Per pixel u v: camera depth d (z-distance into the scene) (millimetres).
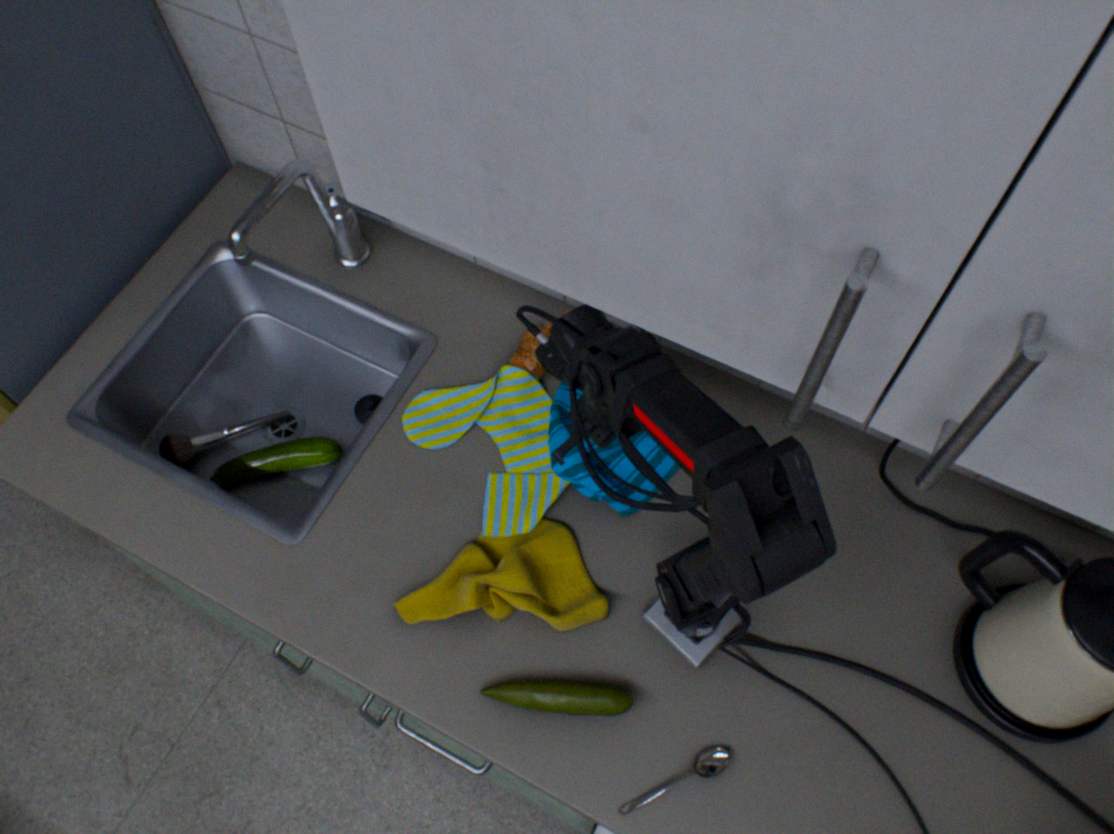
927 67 411
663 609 1116
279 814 1869
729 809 1029
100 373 1305
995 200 451
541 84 541
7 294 1223
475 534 1183
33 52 1109
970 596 1133
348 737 1935
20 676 2007
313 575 1163
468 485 1214
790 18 425
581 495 1205
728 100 482
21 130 1139
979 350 543
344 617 1137
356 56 604
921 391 601
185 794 1890
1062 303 483
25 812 1881
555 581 1148
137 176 1341
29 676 2007
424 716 1081
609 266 658
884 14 400
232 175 1468
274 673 1999
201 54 1276
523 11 501
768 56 447
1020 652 979
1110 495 593
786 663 1100
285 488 1376
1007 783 1035
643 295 667
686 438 780
